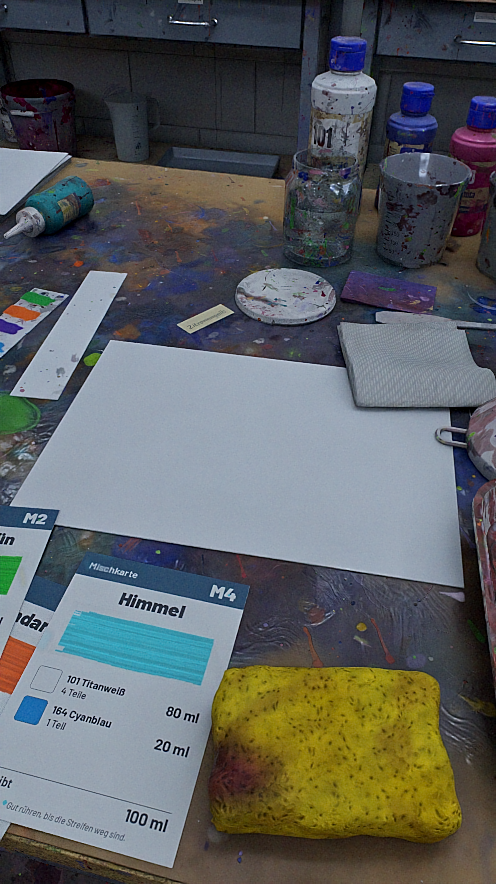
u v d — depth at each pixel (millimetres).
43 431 475
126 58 2400
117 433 473
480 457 445
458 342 563
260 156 2343
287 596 373
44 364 535
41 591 372
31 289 628
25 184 797
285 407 499
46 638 349
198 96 2431
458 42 1604
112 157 2399
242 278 652
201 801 291
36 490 429
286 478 442
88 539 401
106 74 2454
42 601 367
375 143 2402
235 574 384
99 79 2472
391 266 678
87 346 558
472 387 495
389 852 278
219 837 281
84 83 2495
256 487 435
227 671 299
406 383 495
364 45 651
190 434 473
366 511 421
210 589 375
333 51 656
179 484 436
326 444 468
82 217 754
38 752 305
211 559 392
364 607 369
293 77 2313
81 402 498
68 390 512
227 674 297
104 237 716
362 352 531
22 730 312
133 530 405
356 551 396
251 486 436
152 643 348
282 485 437
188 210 774
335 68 664
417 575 384
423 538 405
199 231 732
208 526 409
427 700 290
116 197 799
